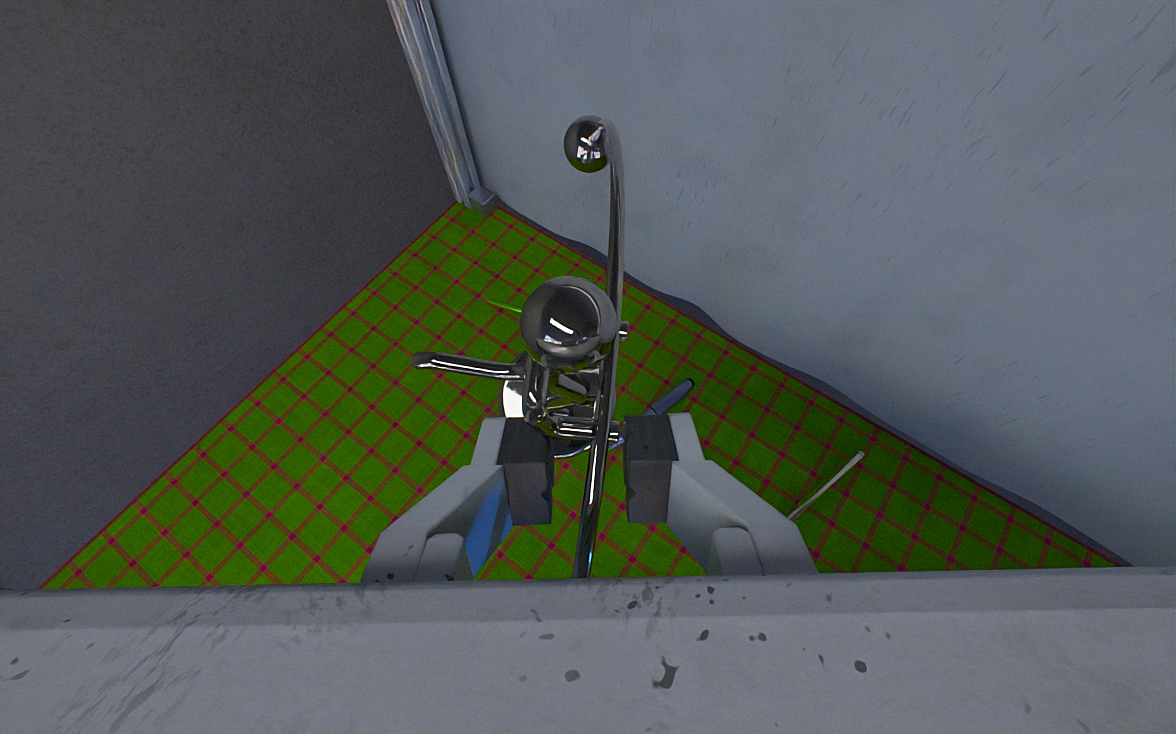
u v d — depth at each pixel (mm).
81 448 834
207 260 830
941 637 54
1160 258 293
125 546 520
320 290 1061
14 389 709
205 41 665
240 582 504
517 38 462
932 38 277
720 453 557
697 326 627
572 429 97
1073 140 279
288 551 517
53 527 872
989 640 54
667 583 62
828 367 567
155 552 517
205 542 521
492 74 519
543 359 68
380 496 540
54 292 684
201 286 846
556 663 53
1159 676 51
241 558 514
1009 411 450
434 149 1100
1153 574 61
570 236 682
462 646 55
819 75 330
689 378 575
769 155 402
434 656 54
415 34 488
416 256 676
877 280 431
